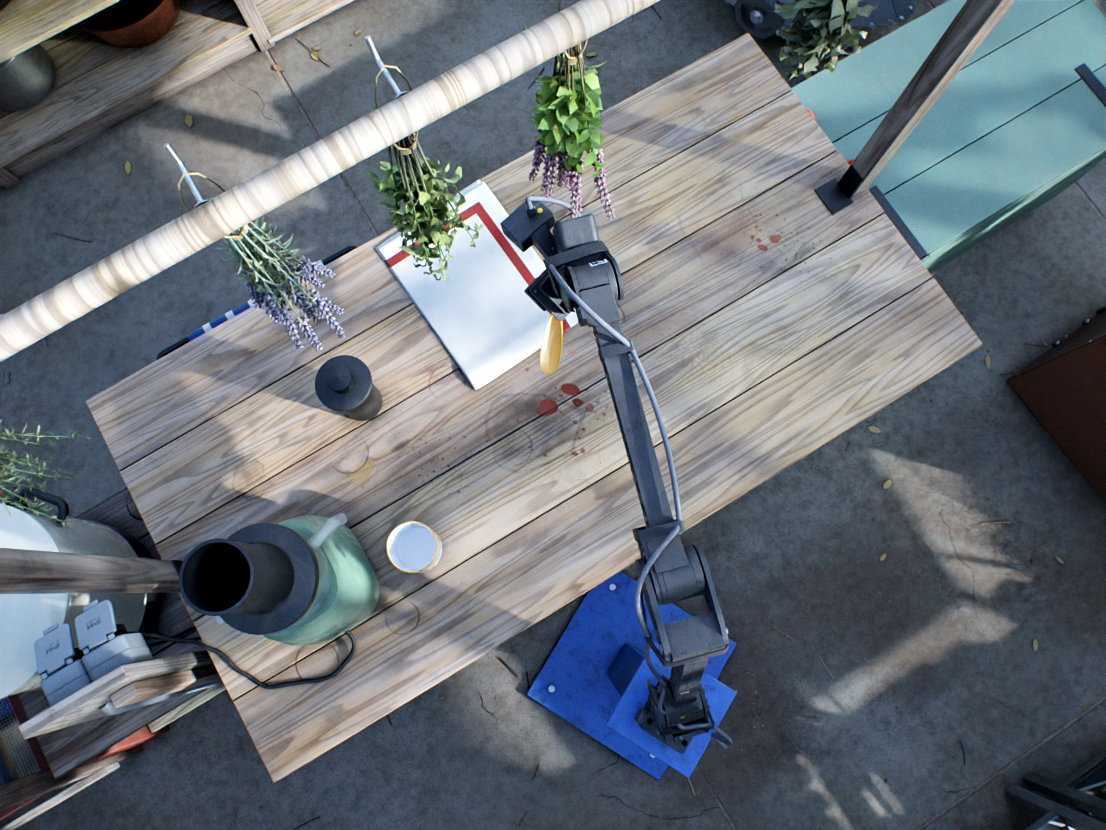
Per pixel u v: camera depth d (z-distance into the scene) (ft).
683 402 4.706
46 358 7.850
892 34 6.365
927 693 7.088
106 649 3.973
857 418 4.671
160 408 4.748
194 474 4.665
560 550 4.544
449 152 8.229
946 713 7.051
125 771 7.058
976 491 7.444
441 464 4.654
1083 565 7.290
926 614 7.227
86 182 8.231
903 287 4.829
